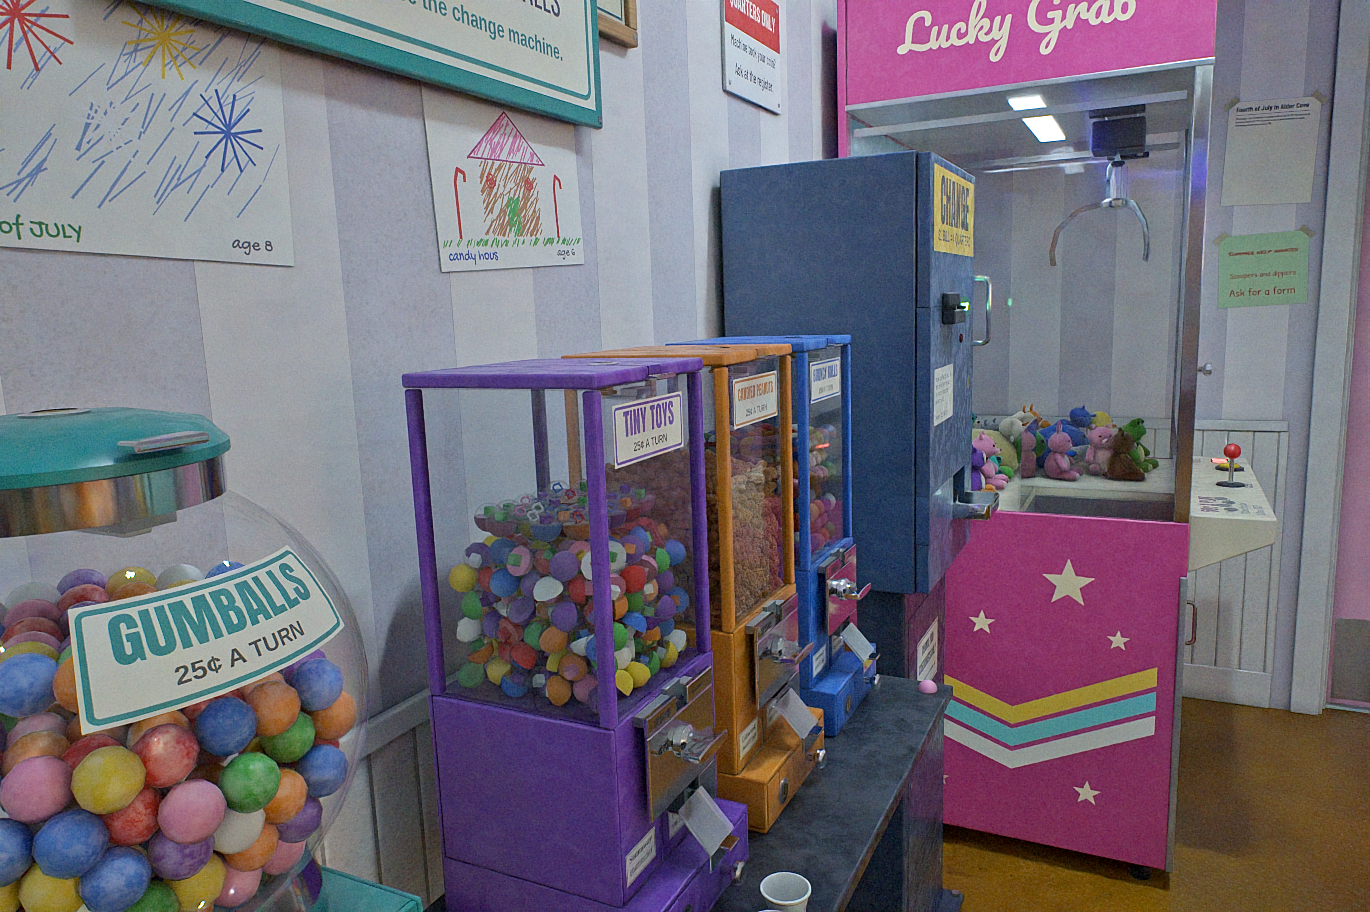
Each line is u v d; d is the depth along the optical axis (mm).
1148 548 1878
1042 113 1871
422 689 988
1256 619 2784
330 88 848
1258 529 1812
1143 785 1955
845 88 2000
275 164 796
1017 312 2951
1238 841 2142
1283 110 2561
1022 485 2259
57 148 639
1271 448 2698
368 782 915
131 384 694
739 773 977
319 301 846
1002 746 2076
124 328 687
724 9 1568
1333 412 2609
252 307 783
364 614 910
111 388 681
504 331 1087
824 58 2056
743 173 1536
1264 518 1809
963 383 1708
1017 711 2048
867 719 1219
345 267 872
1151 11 1729
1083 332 2876
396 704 954
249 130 772
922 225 1424
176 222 718
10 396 621
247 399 783
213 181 745
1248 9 2561
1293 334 2634
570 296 1207
